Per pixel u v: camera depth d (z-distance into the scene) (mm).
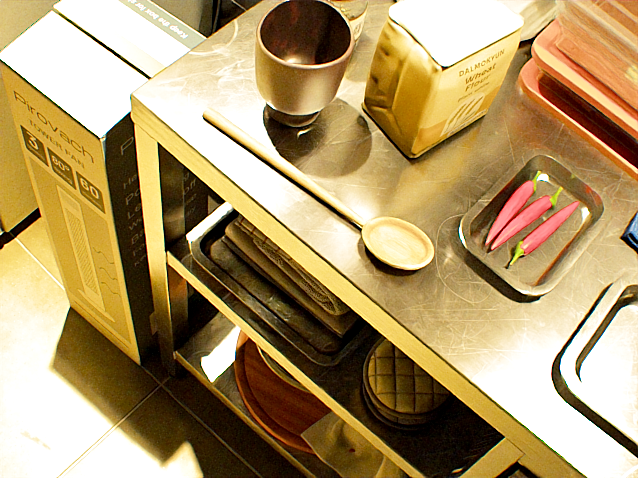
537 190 925
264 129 920
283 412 1457
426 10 820
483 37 814
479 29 819
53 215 1349
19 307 1695
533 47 944
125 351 1666
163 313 1390
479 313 846
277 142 914
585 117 976
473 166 931
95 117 1014
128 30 1079
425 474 1071
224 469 1593
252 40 979
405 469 1098
